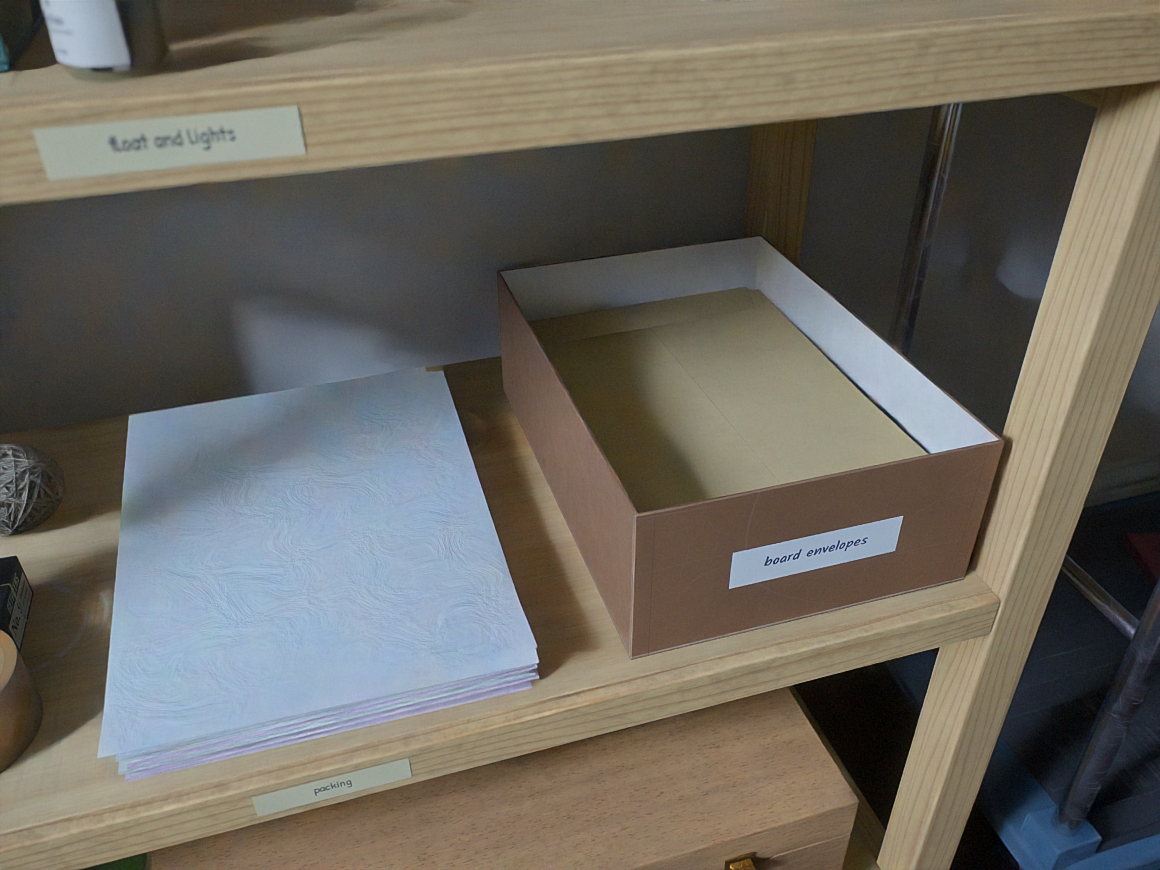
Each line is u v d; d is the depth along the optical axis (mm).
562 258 950
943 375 1191
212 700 564
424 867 759
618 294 880
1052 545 653
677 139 917
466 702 600
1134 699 789
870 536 630
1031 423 611
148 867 924
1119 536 1288
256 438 785
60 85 355
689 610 618
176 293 857
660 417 727
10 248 796
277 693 569
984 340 1179
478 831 785
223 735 560
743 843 786
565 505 734
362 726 585
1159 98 482
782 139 869
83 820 536
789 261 845
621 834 781
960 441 658
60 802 545
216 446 776
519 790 816
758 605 635
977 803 985
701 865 786
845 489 599
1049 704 1059
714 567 603
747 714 879
